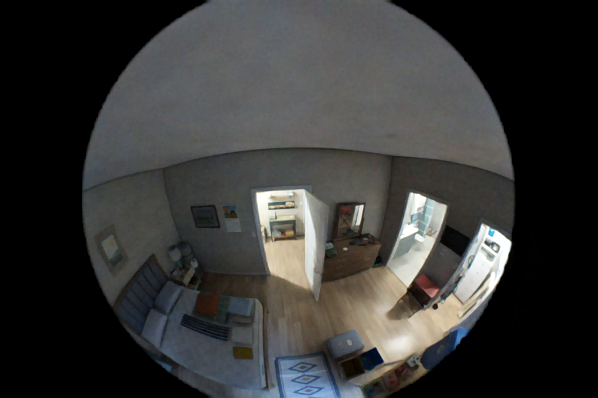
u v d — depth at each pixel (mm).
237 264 2426
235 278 2388
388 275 2183
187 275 1575
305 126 741
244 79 208
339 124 662
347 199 2362
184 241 2072
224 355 439
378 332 966
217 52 85
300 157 2011
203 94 212
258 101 355
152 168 1106
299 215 4182
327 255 2102
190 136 538
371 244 2294
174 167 1632
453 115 126
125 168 372
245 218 2157
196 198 1894
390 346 585
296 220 4217
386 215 2635
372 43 71
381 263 2615
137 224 834
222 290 1969
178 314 701
